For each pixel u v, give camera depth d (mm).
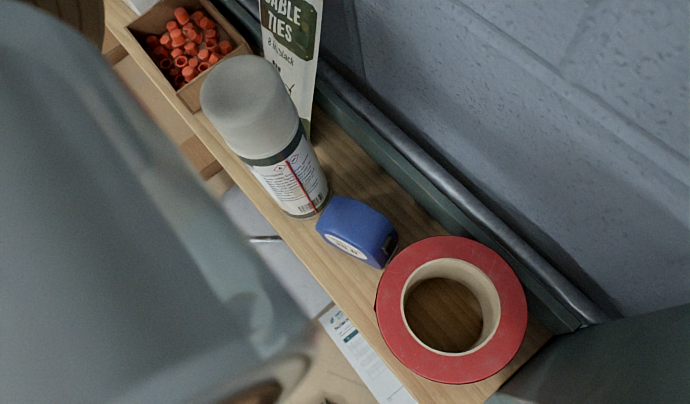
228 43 557
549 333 396
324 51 506
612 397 189
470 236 392
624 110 213
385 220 394
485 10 243
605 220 288
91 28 220
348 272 447
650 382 173
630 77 197
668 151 211
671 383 160
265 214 485
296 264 756
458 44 286
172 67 566
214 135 533
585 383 231
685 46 168
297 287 741
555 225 347
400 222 456
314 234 467
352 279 443
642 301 320
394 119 480
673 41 170
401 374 405
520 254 371
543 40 224
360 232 386
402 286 357
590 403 202
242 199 817
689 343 176
